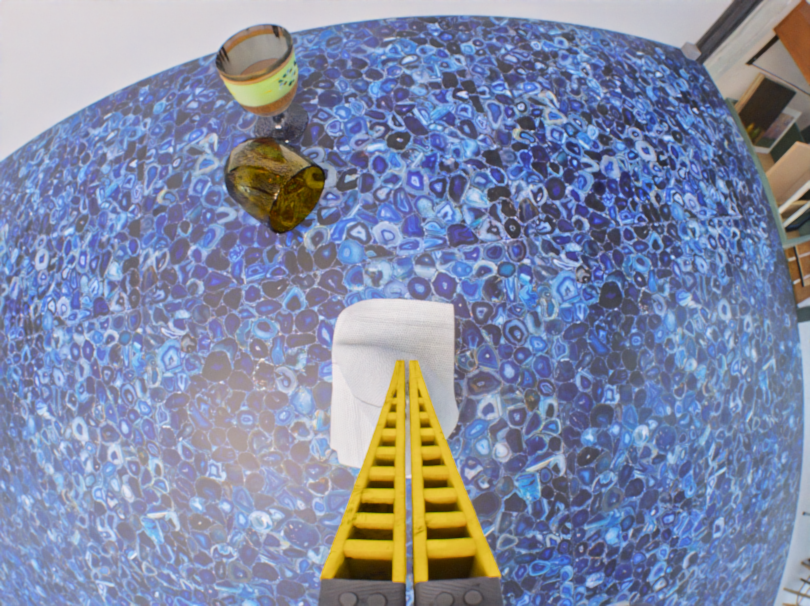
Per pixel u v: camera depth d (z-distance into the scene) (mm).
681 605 339
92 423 346
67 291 367
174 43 378
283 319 378
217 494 346
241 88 291
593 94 443
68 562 306
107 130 402
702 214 426
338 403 366
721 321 404
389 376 217
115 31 305
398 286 388
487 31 450
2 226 372
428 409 146
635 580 347
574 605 341
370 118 416
